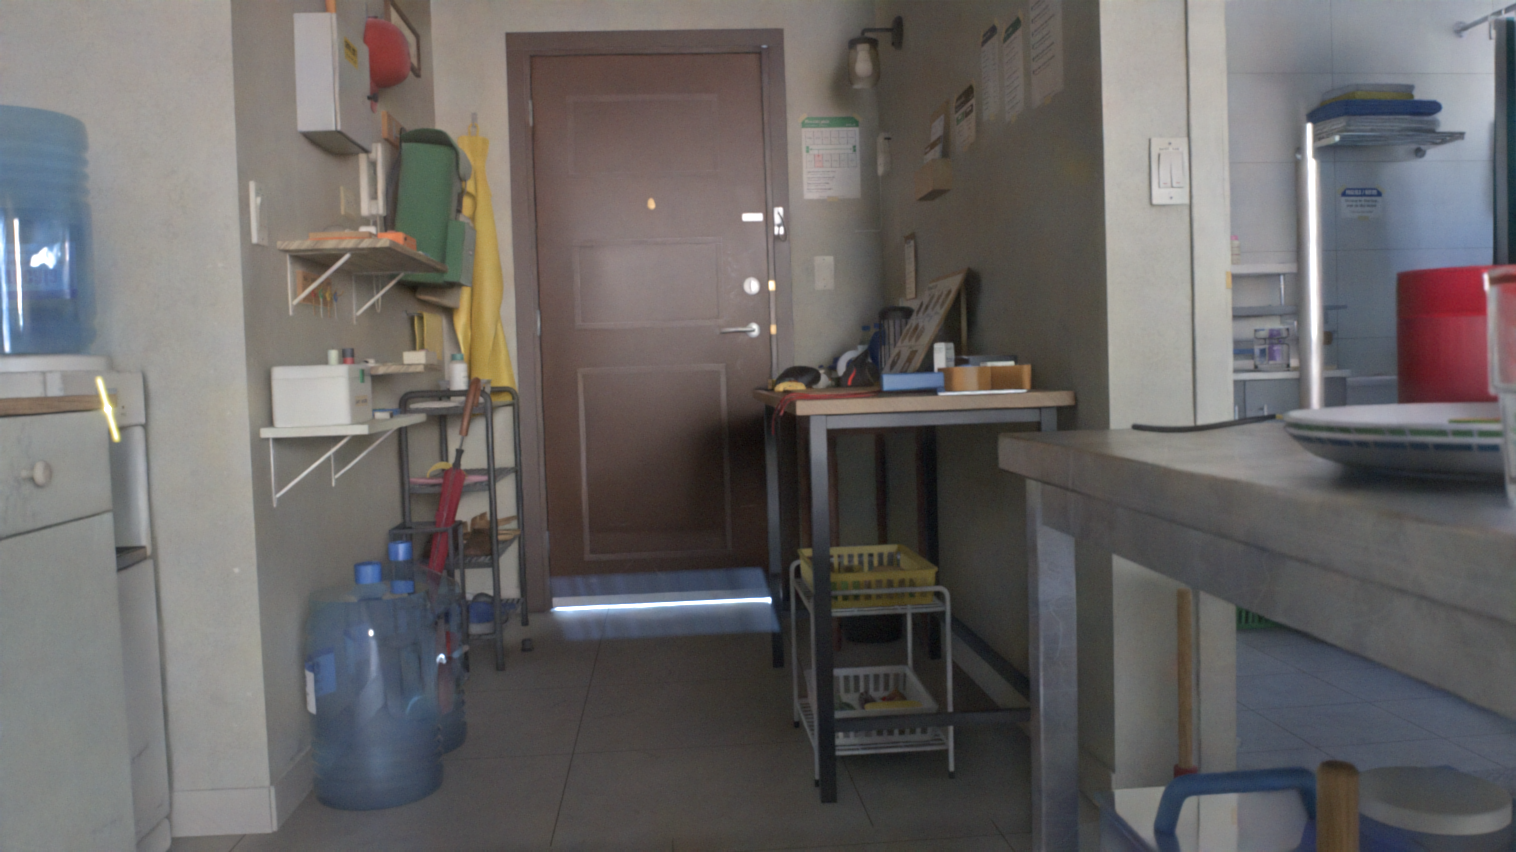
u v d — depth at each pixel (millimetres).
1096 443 963
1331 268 4121
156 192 2274
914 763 2642
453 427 4405
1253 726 2806
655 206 4427
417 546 3805
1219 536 680
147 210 2274
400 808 2457
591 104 4393
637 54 4411
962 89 3227
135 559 2117
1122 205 2218
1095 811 2321
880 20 4364
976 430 3218
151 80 2264
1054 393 2387
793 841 2228
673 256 4440
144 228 2275
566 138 4391
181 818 2321
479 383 3418
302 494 2632
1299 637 3657
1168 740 2270
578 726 3000
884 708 2625
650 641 3919
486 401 3548
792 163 4459
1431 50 4116
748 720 3007
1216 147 2215
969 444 3299
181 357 2291
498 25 4354
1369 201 4121
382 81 3333
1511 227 3843
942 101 3460
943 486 3634
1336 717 2847
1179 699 2177
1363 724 2784
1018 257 2777
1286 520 602
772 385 3426
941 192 3443
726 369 4474
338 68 2680
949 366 2620
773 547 3506
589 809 2425
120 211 2270
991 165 2973
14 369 1901
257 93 2414
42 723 1635
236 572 2317
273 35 2525
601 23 4383
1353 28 4090
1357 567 539
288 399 2380
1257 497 631
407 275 3466
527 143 4379
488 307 4229
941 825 2281
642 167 4417
